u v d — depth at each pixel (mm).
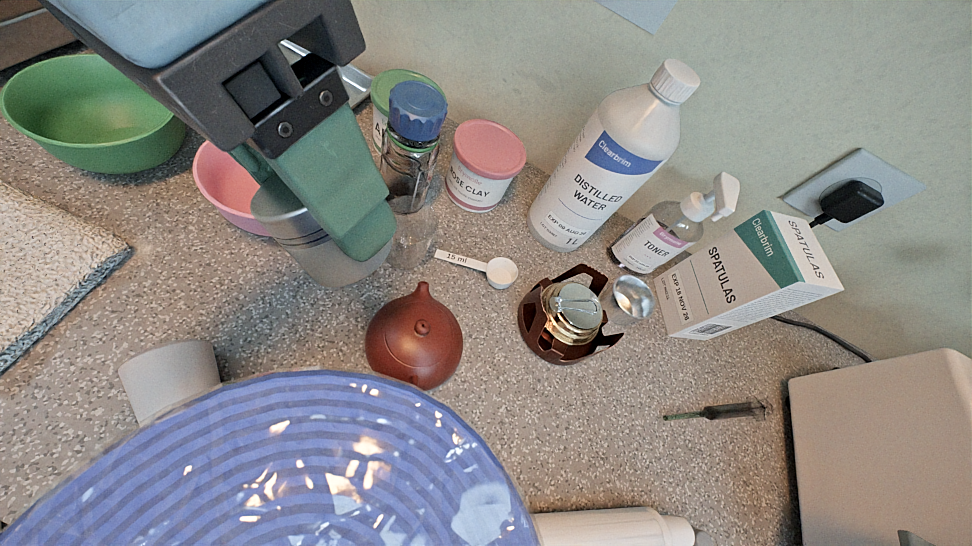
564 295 374
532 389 376
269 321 335
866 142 375
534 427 358
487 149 415
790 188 439
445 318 321
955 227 401
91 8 58
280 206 152
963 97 323
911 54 316
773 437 434
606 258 495
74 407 269
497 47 451
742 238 383
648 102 315
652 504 356
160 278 326
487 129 432
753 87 378
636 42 389
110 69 354
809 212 442
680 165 471
